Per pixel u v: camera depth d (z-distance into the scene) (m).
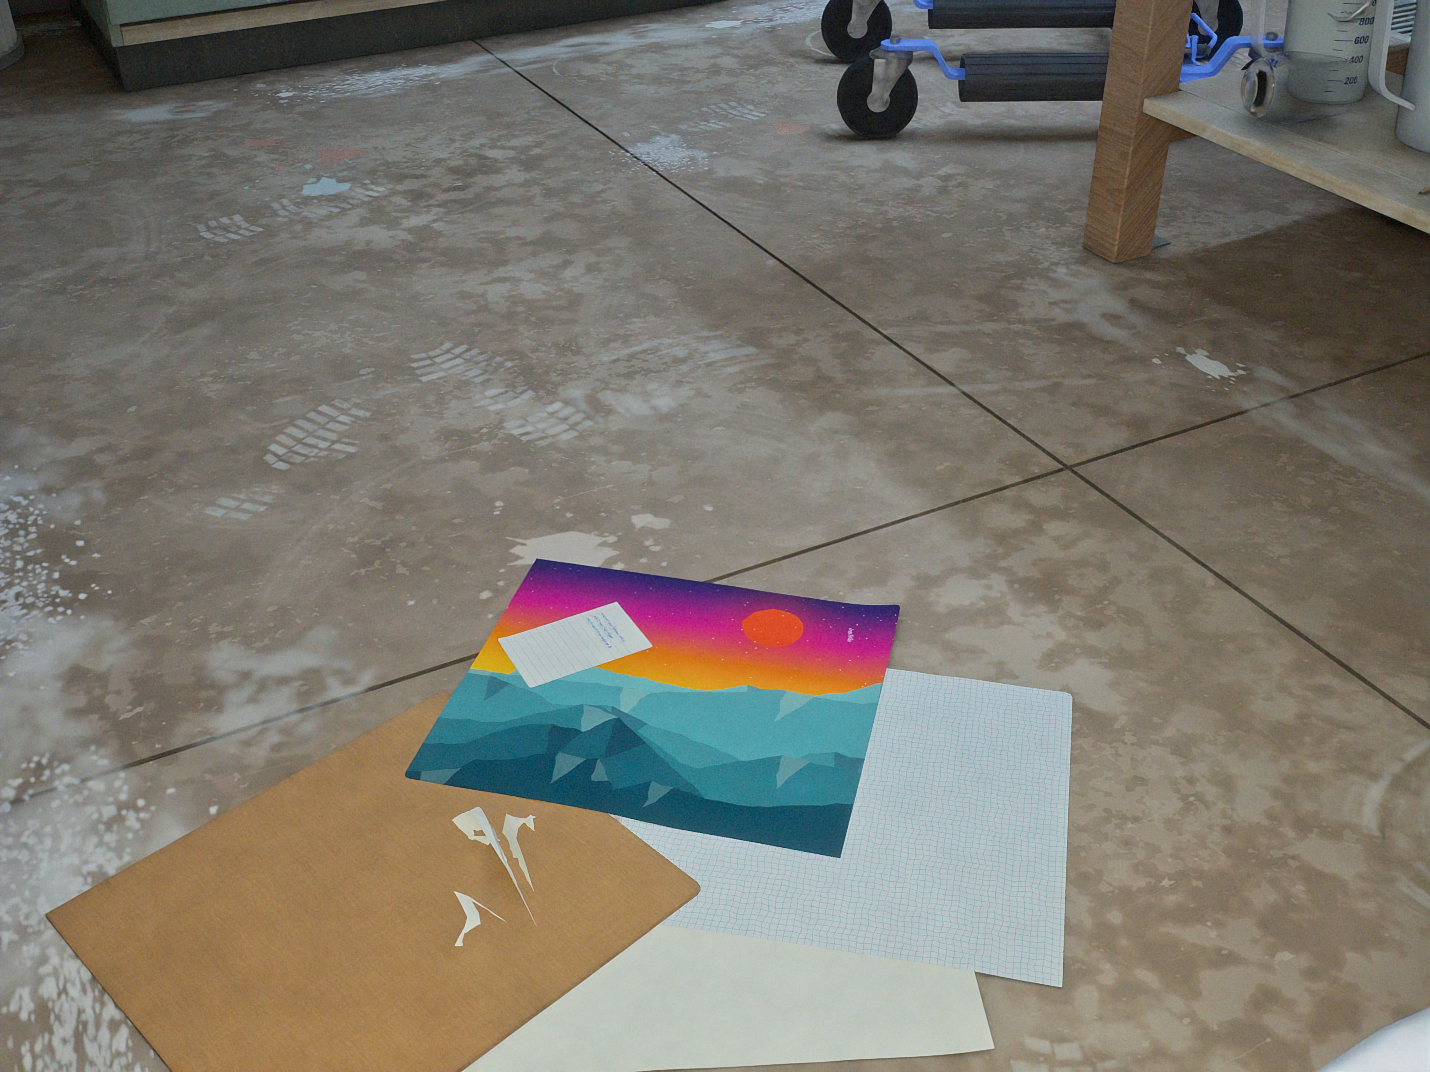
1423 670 1.268
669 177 2.221
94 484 1.532
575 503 1.494
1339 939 1.032
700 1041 0.966
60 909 1.059
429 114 2.463
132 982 1.005
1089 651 1.293
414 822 1.126
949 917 1.048
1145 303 1.855
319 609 1.353
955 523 1.458
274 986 1.001
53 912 1.056
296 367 1.738
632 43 2.780
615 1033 0.972
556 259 1.981
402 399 1.672
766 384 1.693
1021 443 1.581
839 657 1.288
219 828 1.122
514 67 2.667
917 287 1.899
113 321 1.841
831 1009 0.986
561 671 1.275
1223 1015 0.981
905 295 1.880
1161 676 1.265
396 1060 0.953
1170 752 1.188
